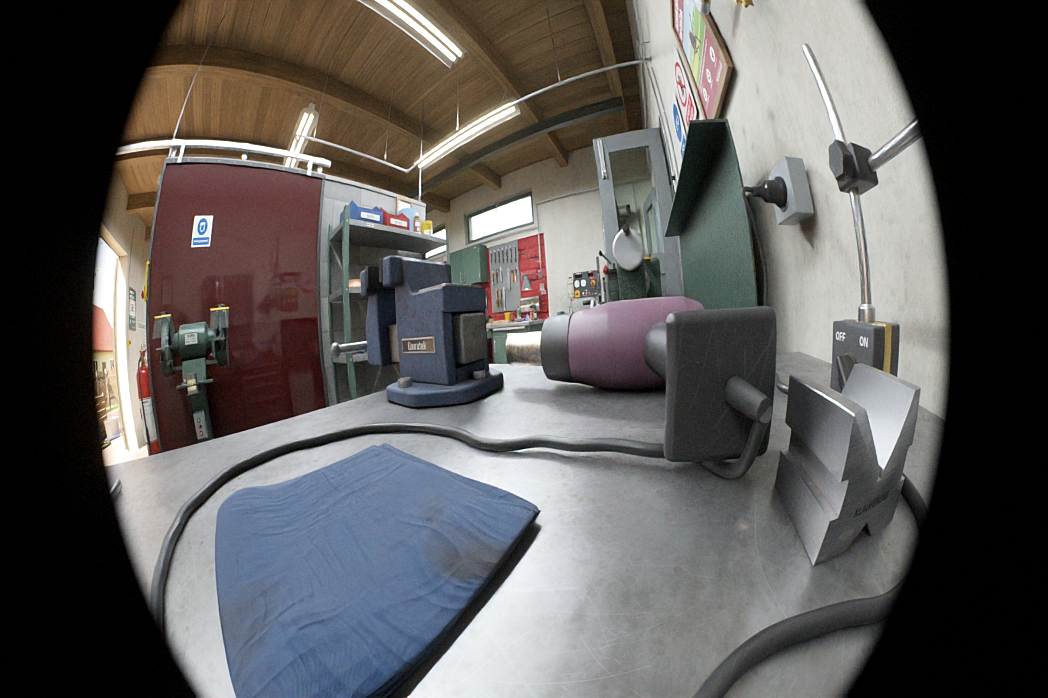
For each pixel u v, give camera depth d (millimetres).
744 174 398
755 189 235
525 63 2058
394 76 1858
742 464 78
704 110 520
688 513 83
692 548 66
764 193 227
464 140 2569
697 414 97
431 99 2343
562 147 3580
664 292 1625
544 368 293
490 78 2010
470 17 1457
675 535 75
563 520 100
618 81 2026
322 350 1387
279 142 1814
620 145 1659
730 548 57
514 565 79
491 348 4799
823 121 94
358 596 51
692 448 99
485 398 295
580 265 3863
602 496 110
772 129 229
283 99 1336
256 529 53
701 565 57
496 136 3272
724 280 493
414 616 51
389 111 2015
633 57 1855
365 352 1514
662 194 1554
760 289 406
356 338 1674
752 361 83
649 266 1216
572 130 3225
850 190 53
